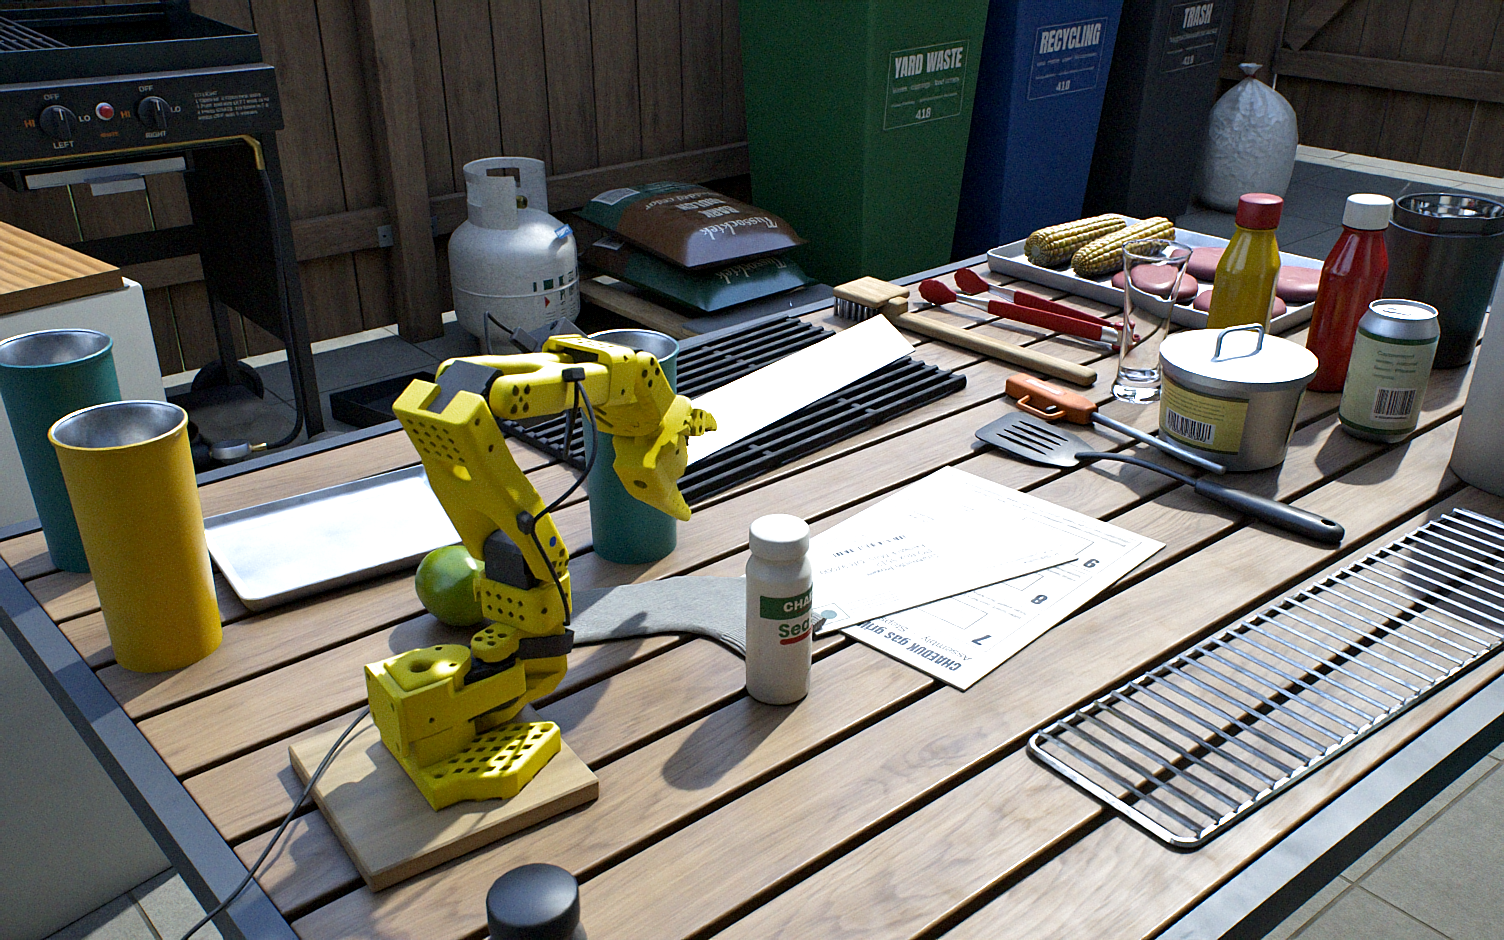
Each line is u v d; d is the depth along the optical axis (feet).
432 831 2.603
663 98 12.764
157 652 3.131
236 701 3.054
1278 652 3.250
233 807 2.741
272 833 2.673
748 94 12.131
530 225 10.879
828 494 3.960
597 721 2.986
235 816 2.718
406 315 11.581
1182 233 6.073
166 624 3.109
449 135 11.529
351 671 3.155
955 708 3.037
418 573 3.275
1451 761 2.946
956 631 3.300
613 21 12.148
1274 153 14.874
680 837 2.659
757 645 2.980
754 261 11.143
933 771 2.842
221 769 2.846
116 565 3.022
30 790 5.423
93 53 7.373
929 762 2.868
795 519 2.943
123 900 5.860
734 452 4.138
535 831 2.674
